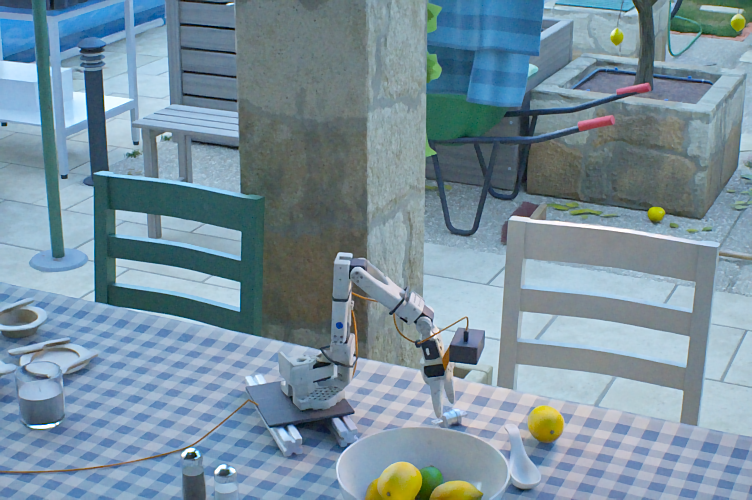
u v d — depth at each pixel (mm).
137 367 2473
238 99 2792
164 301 2918
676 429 2240
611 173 5491
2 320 2614
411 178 2931
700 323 2543
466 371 3489
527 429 2259
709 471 2125
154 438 2227
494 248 5102
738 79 5722
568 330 4413
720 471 2124
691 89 5720
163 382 2417
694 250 2521
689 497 2053
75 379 2425
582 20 7097
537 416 2193
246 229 2766
